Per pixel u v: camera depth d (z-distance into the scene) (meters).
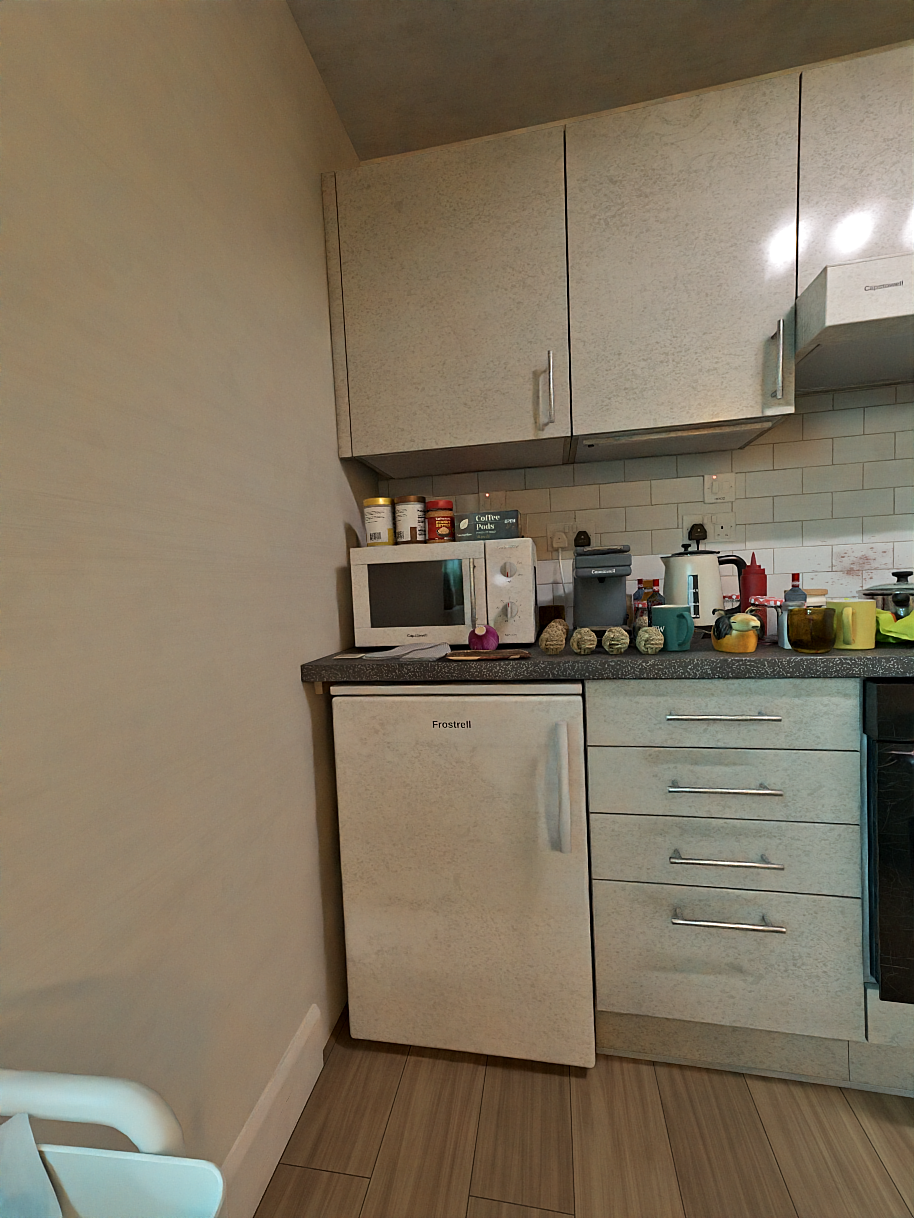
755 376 1.227
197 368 0.870
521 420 1.329
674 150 1.227
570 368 1.319
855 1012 1.032
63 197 0.645
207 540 0.877
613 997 1.116
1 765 0.549
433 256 1.342
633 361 1.272
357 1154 1.012
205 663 0.862
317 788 1.241
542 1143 1.016
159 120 0.812
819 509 1.511
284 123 1.202
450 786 1.133
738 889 1.058
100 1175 0.278
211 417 0.900
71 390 0.642
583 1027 1.116
